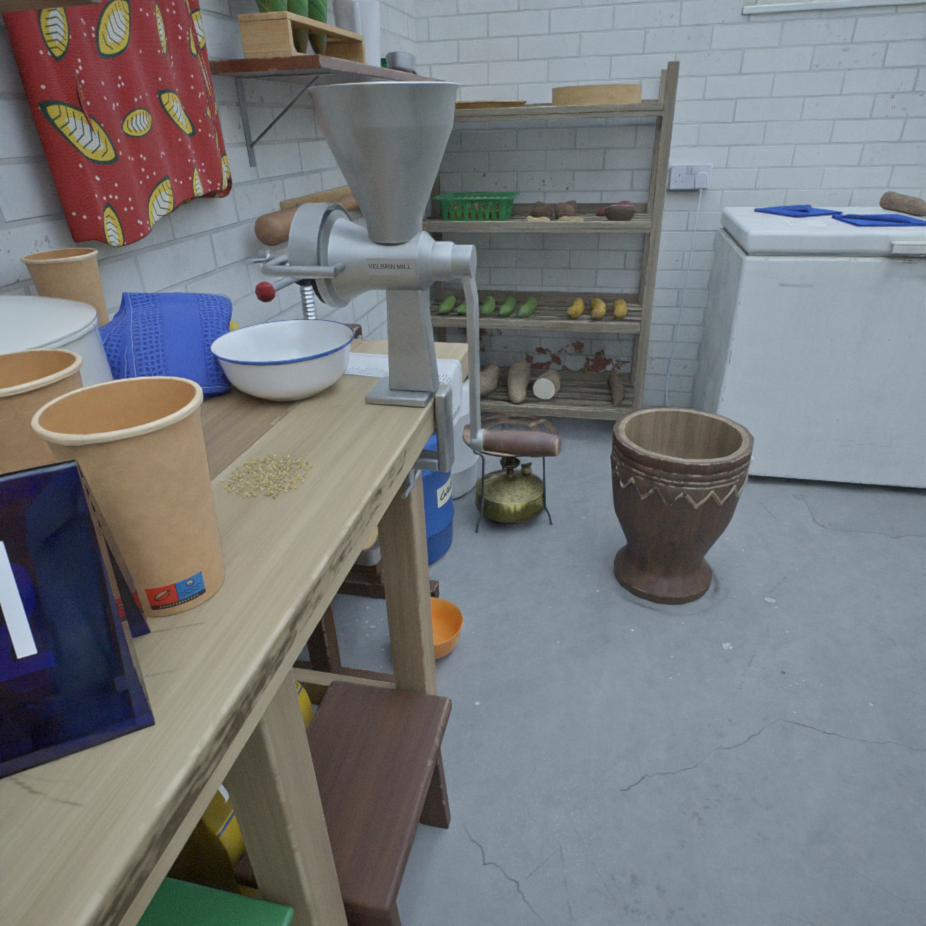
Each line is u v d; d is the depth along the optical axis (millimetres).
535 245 2633
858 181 2289
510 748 1314
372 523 541
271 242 1345
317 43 1369
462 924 1028
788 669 1480
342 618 1675
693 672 1480
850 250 1816
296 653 416
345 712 1053
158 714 336
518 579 1797
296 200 1546
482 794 1226
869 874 1078
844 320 1908
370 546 1344
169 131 1024
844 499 2120
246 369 661
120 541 369
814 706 1386
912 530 1953
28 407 406
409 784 935
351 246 625
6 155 825
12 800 295
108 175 908
